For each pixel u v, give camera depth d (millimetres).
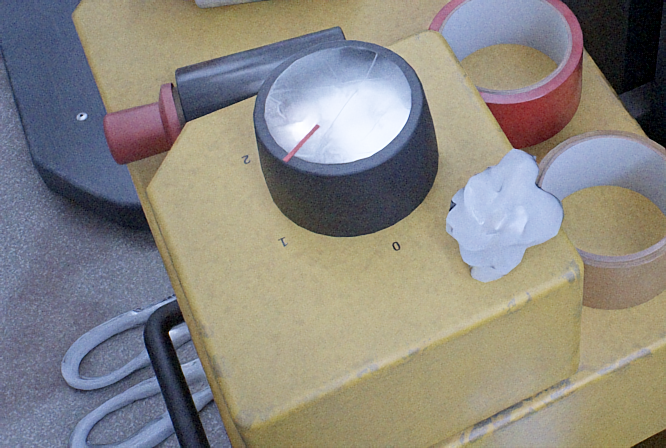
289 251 557
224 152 591
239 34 788
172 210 571
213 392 638
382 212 551
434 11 799
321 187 530
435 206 571
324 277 548
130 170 726
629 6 768
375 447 580
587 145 676
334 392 518
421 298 541
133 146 690
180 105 690
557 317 570
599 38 841
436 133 597
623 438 733
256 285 546
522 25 764
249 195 576
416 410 571
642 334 653
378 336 530
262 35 788
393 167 535
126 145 688
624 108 748
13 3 1779
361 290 544
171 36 788
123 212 1574
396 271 550
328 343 528
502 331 552
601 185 713
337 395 520
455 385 571
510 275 548
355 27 791
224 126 601
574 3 861
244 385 516
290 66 560
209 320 535
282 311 538
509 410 627
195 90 684
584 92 756
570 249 556
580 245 688
